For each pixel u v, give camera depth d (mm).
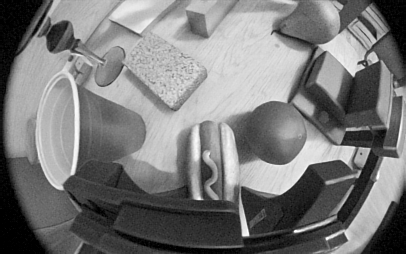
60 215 140
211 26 160
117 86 188
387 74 62
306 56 162
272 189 158
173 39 183
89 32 198
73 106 106
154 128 177
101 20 204
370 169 137
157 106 178
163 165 173
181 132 173
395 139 61
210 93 172
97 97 96
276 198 60
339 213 153
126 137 127
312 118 145
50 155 77
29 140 133
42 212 106
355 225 112
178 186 170
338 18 93
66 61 187
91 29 197
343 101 116
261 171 161
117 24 200
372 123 78
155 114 178
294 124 99
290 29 144
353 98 105
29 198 95
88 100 78
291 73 163
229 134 125
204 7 128
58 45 81
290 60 164
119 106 131
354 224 112
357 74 106
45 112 76
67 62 171
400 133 56
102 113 93
